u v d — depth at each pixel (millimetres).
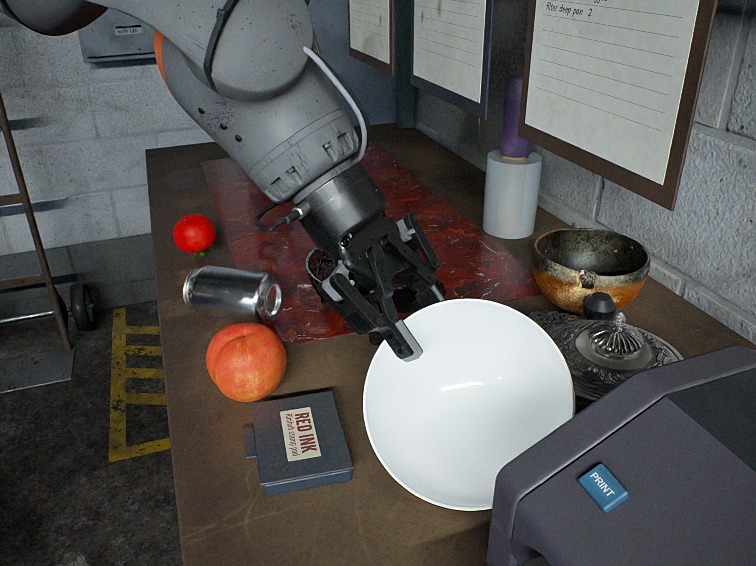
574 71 549
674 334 757
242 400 635
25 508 1648
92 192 2360
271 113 487
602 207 987
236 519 519
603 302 669
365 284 543
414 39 864
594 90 529
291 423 598
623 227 948
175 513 1638
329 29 1535
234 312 758
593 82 528
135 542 1555
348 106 1641
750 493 315
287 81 465
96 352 2302
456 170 1315
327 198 515
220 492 545
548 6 567
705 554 305
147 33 2066
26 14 474
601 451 373
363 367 707
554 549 345
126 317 2521
